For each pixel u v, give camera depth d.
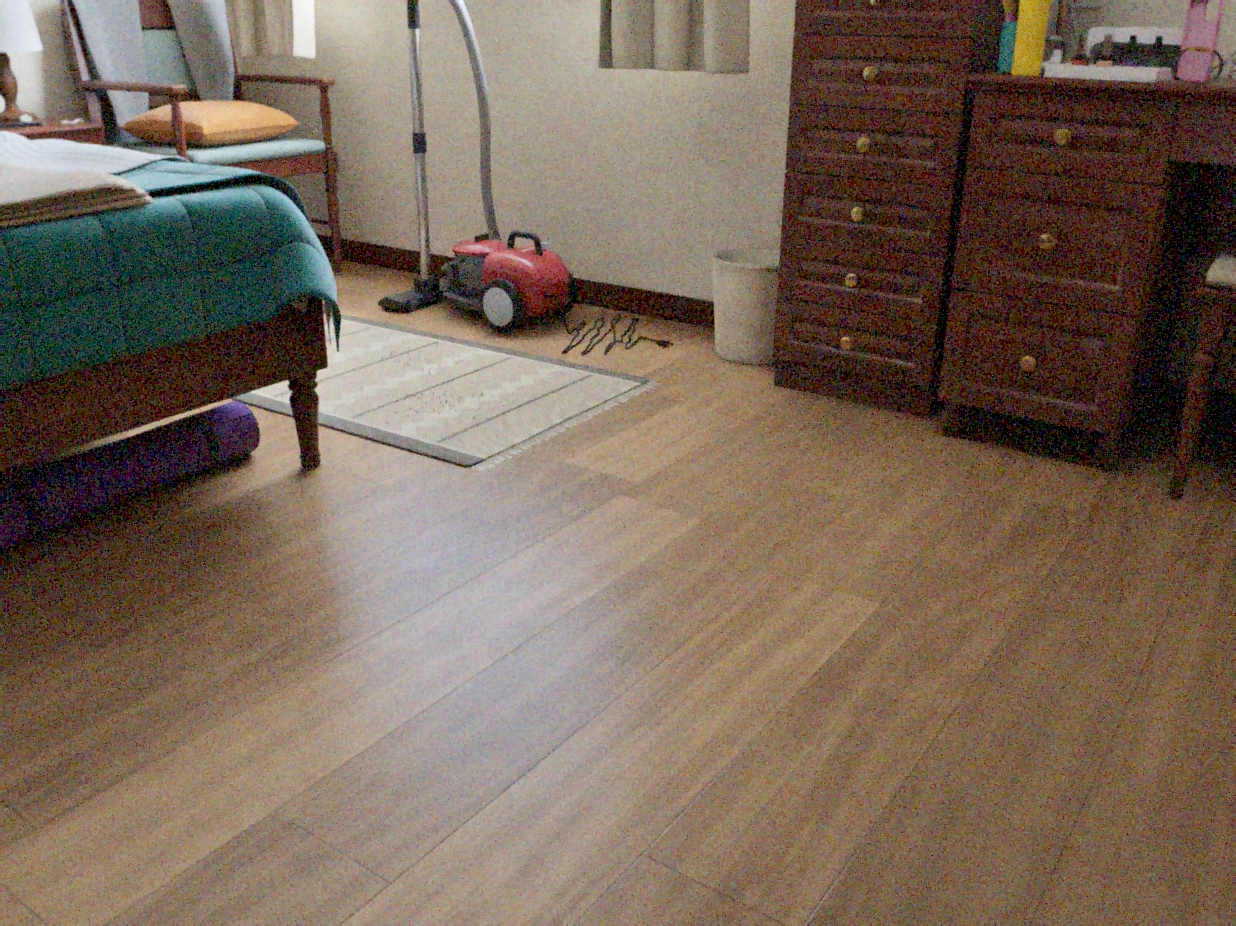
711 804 1.245
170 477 2.032
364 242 3.918
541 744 1.345
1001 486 2.116
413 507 1.992
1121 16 2.328
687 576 1.758
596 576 1.755
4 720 1.369
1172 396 2.498
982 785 1.280
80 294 1.637
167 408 1.834
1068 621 1.637
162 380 1.814
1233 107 1.838
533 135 3.345
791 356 2.605
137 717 1.382
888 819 1.224
